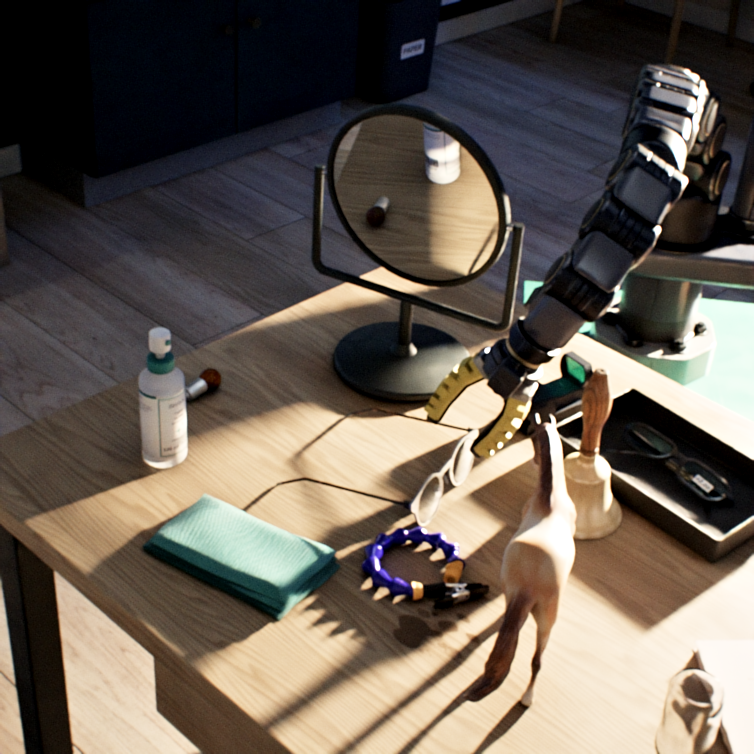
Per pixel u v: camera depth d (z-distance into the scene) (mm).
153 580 1110
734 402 1668
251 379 1371
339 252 3187
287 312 1489
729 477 1275
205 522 1149
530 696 1004
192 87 3302
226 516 1160
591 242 1066
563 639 1082
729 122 4044
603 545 1184
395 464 1265
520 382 1098
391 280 1565
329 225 3301
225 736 1050
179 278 3031
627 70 4372
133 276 3025
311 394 1355
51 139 3286
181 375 1202
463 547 1170
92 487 1207
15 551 1251
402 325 1376
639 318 1674
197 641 1054
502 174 3621
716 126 1516
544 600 964
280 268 3101
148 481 1220
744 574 1163
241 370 1384
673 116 1167
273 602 1082
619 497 1235
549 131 3896
